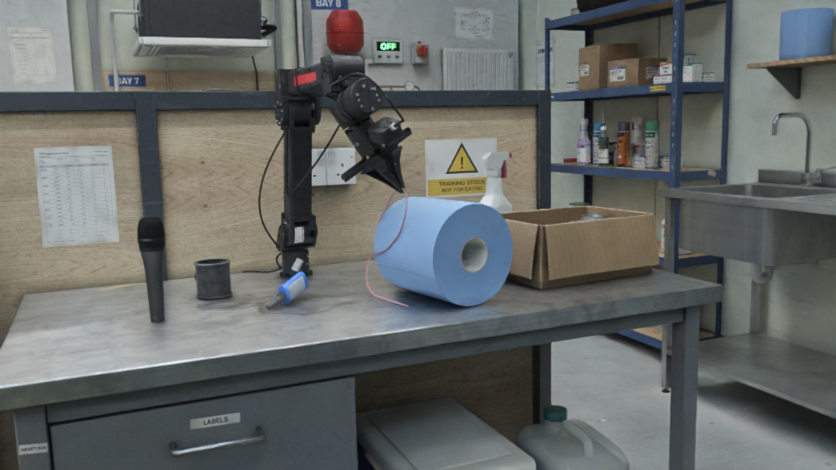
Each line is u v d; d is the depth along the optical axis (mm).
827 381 2793
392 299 1429
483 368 2041
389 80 4817
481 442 1536
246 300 1451
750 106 3428
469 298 1350
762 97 3363
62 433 1057
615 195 4377
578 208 1775
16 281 1555
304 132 1576
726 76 3511
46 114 1540
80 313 1378
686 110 3799
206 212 1693
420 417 1676
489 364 2048
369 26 4719
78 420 1068
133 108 1595
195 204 1681
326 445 1222
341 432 1230
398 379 1941
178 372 1076
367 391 1909
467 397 2032
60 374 1029
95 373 1033
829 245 2844
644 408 3094
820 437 2773
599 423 2951
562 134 4824
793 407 3066
